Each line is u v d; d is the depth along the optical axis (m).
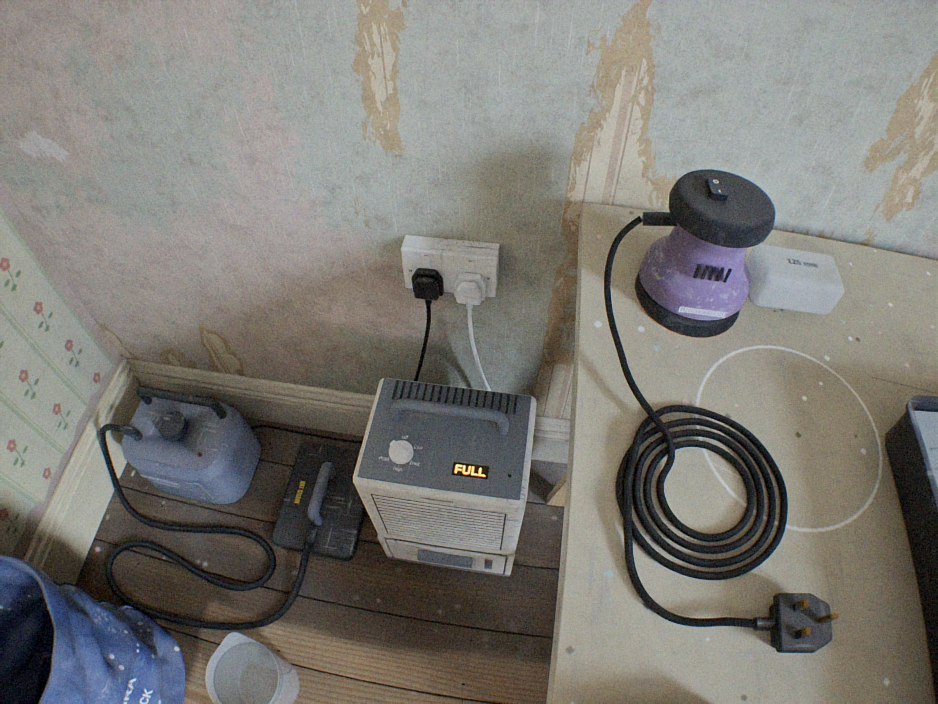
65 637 0.690
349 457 1.346
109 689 0.756
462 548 1.048
